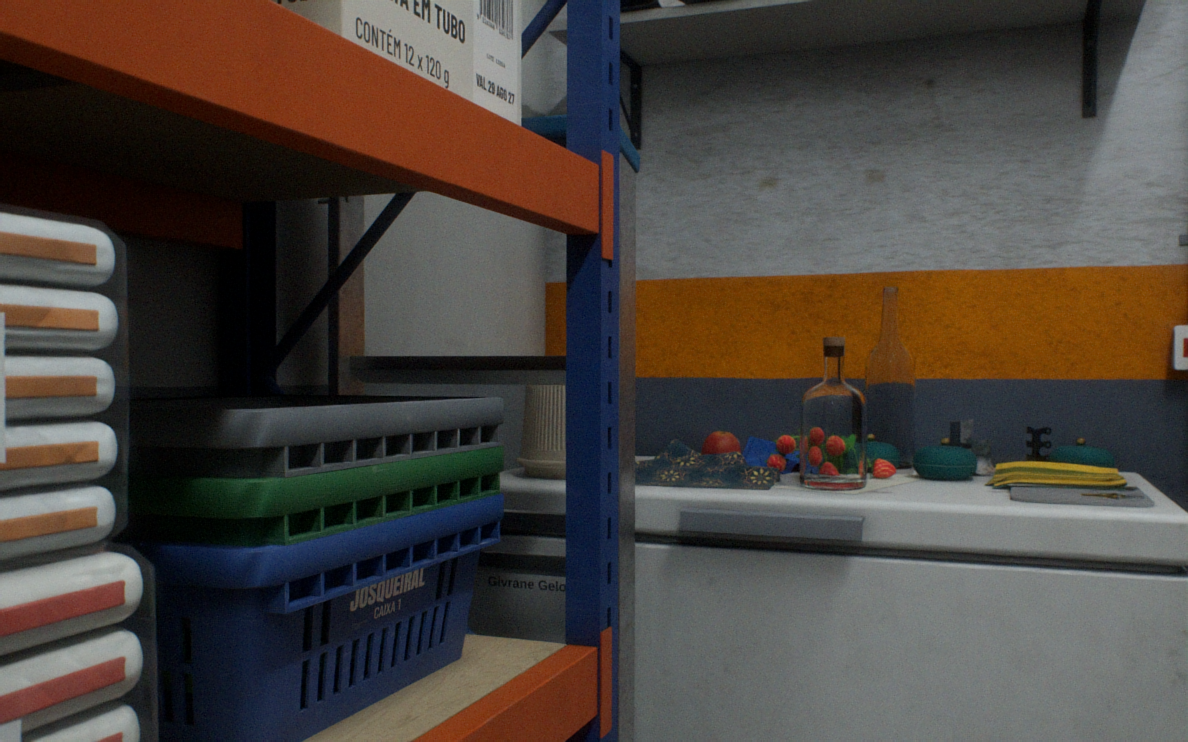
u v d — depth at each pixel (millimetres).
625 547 1297
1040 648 1286
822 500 1374
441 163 804
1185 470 1796
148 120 848
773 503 1392
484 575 1544
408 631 979
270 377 1294
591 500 1123
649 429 2124
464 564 1052
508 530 1543
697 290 2085
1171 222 1797
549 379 1342
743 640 1413
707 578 1428
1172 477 1803
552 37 2183
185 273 1238
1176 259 1795
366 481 850
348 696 886
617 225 1160
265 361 1289
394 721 880
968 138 1907
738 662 1415
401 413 899
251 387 1337
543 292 2190
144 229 1126
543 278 2189
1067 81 1849
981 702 1310
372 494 859
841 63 1982
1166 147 1798
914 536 1331
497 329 1994
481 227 1930
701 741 1435
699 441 2089
